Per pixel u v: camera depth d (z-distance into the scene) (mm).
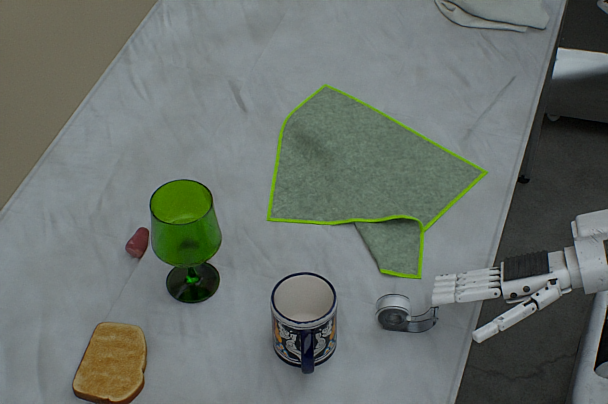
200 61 1714
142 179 1523
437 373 1283
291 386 1271
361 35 1761
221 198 1495
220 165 1542
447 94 1653
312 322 1223
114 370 1270
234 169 1536
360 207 1466
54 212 1477
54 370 1289
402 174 1524
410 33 1764
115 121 1612
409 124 1603
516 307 1189
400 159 1546
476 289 1251
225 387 1271
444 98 1646
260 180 1520
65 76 1573
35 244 1435
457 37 1756
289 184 1511
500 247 2476
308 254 1420
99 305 1360
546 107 2700
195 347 1313
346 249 1426
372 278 1390
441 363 1294
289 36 1760
